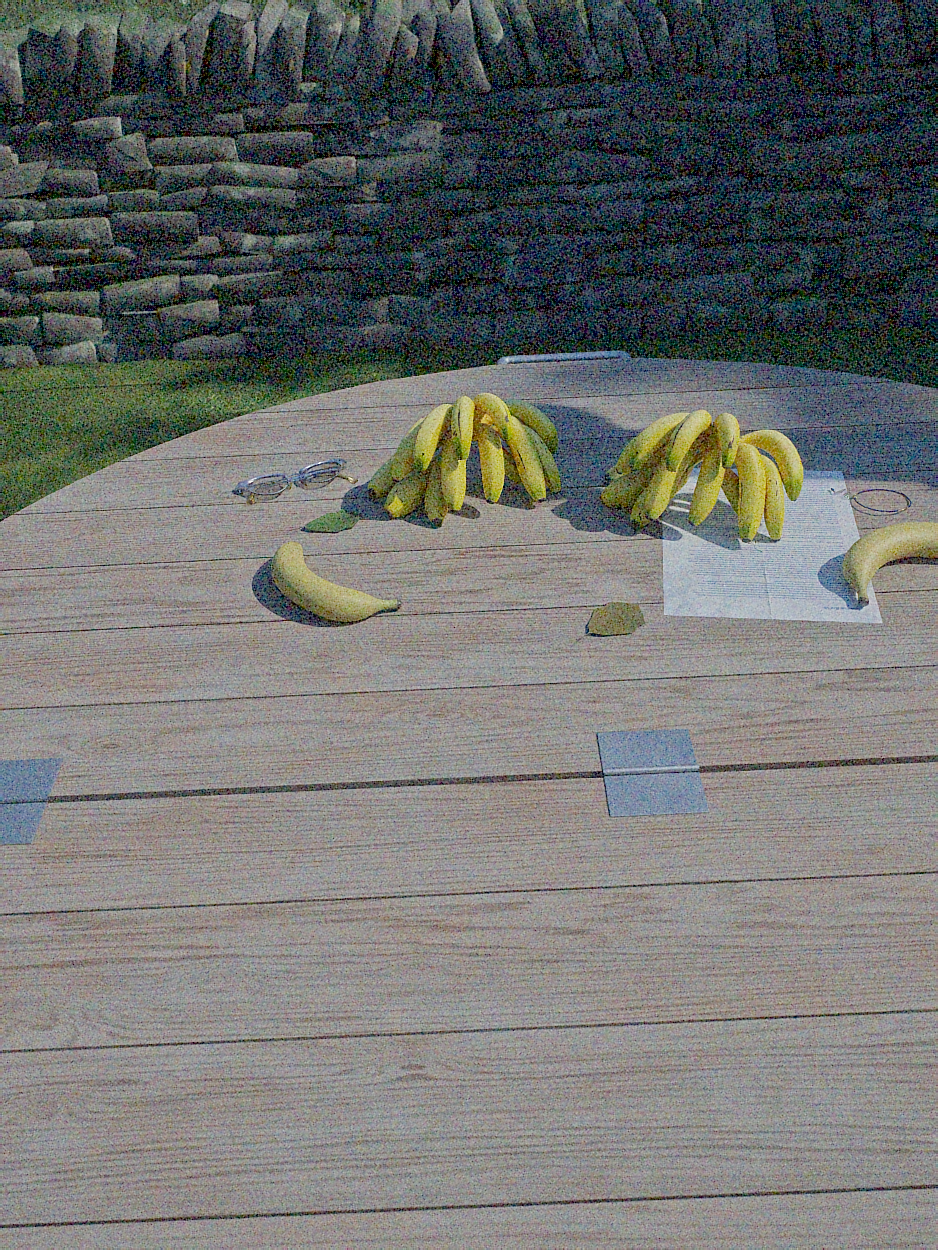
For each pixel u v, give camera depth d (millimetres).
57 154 3796
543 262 3968
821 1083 734
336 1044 771
